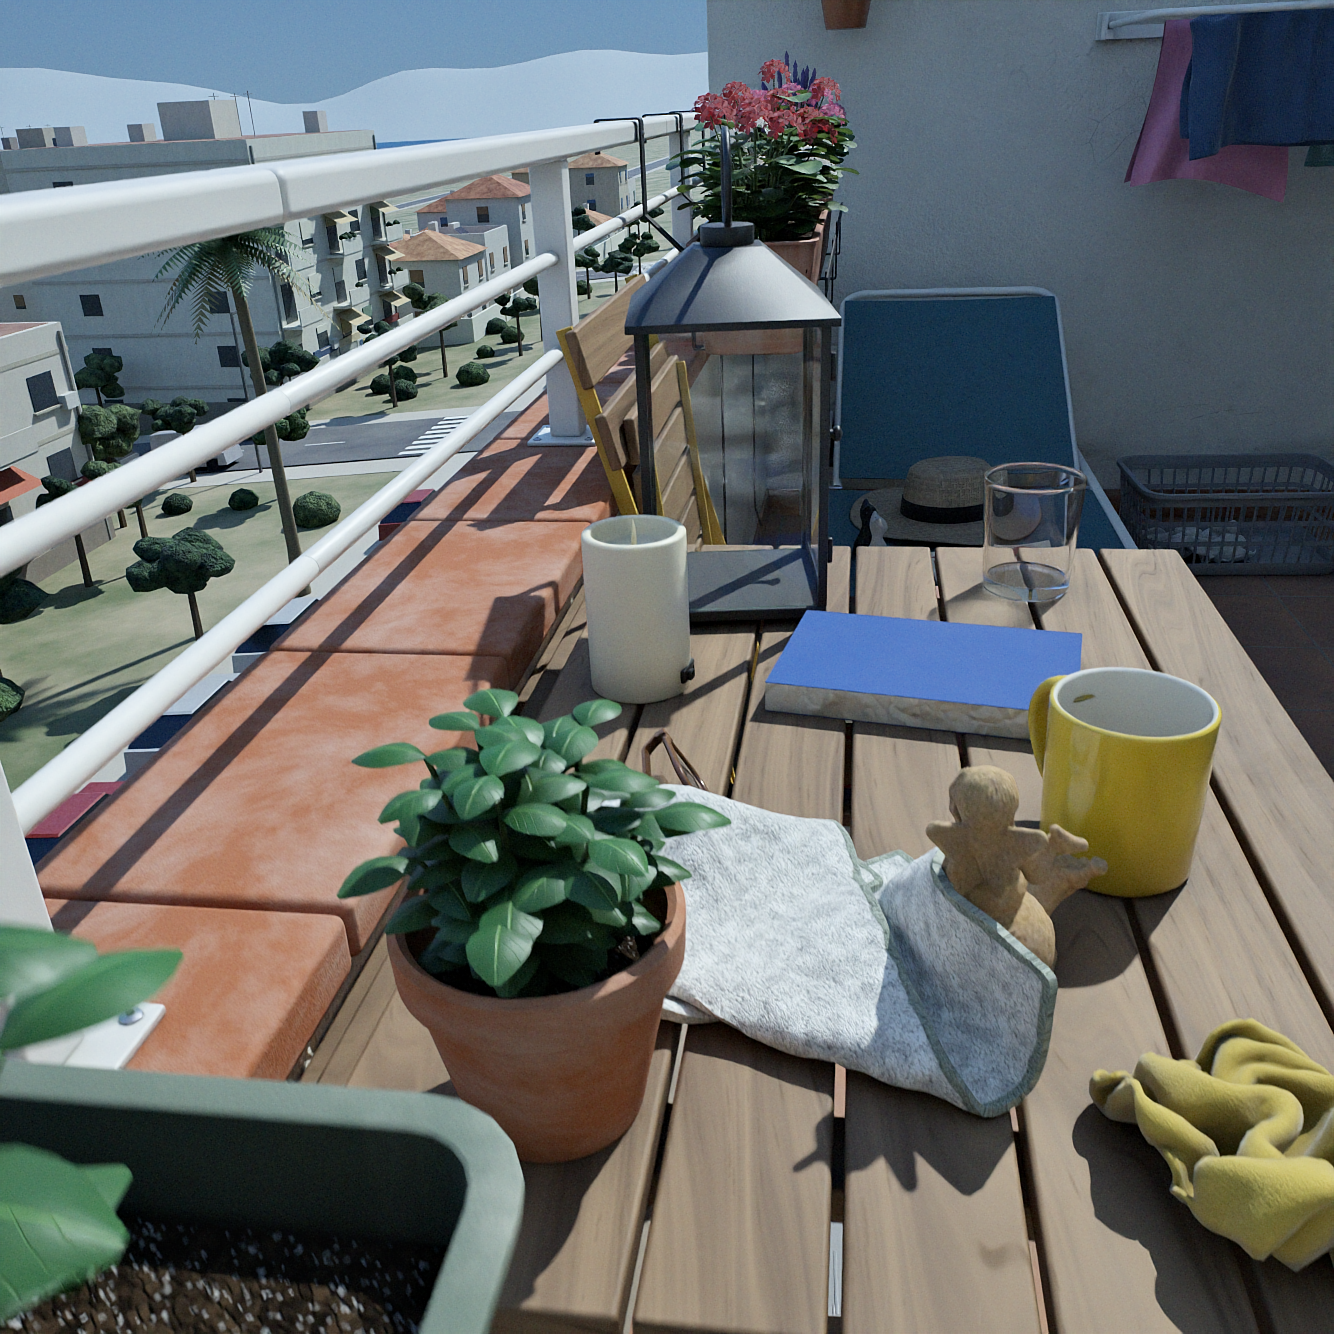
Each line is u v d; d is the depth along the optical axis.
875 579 1.041
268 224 0.636
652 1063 0.528
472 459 1.339
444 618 0.923
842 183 3.187
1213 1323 0.408
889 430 2.830
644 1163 0.479
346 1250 0.234
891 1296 0.422
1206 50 2.520
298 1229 0.244
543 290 1.323
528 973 0.420
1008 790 0.493
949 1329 0.410
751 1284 0.428
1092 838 0.611
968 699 0.782
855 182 3.182
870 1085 0.512
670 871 0.458
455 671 0.834
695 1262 0.437
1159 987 0.564
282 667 0.853
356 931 0.603
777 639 0.934
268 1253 0.235
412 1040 0.548
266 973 0.548
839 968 0.546
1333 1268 0.425
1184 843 0.610
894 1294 0.422
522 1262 0.440
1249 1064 0.486
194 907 0.598
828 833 0.646
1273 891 0.624
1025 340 2.953
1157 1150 0.474
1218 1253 0.432
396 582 0.998
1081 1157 0.473
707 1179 0.471
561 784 0.445
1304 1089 0.477
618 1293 0.428
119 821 0.673
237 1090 0.241
